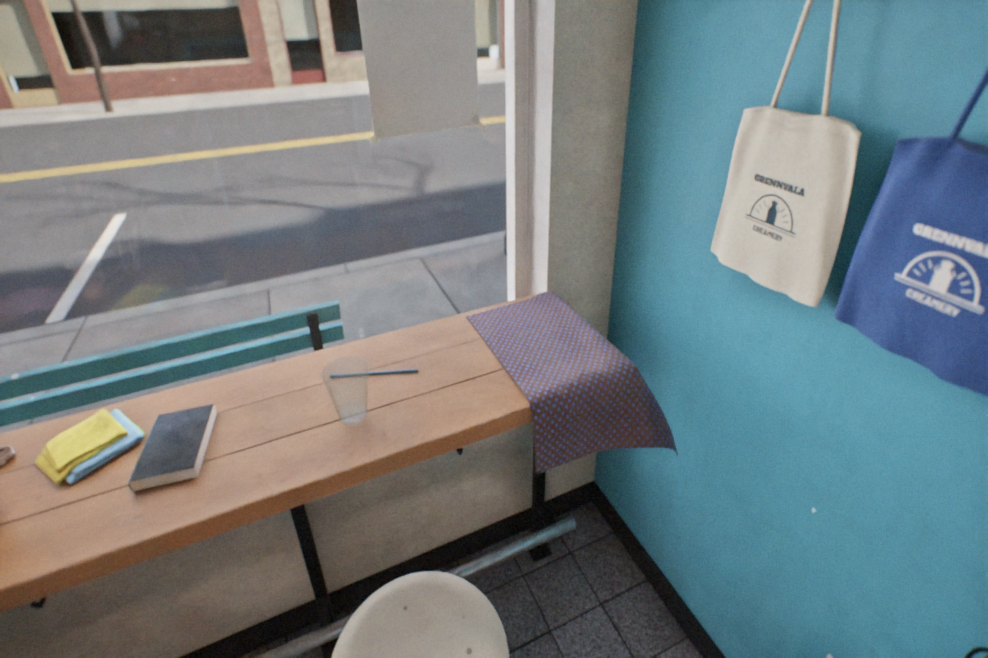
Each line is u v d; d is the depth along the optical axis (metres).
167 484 0.918
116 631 1.383
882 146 0.830
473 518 1.813
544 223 1.462
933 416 0.838
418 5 1.211
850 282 0.865
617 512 1.892
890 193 0.782
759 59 1.003
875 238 0.813
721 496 1.351
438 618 0.989
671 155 1.277
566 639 1.620
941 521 0.858
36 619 1.272
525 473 1.833
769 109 0.948
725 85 1.088
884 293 0.820
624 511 1.846
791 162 0.924
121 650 1.415
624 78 1.355
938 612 0.891
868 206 0.868
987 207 0.677
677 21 1.176
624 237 1.525
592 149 1.402
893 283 0.804
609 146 1.421
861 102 0.846
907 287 0.787
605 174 1.454
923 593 0.909
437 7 1.230
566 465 1.914
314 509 1.499
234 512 0.871
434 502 1.698
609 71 1.328
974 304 0.711
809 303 0.944
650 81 1.295
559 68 1.267
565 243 1.493
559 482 1.937
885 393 0.903
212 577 1.444
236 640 1.569
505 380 1.147
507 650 0.956
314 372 1.192
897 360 0.873
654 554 1.714
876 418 0.926
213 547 1.405
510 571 1.820
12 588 0.763
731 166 1.046
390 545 1.692
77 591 1.288
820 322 0.991
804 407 1.062
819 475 1.060
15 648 1.280
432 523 1.734
